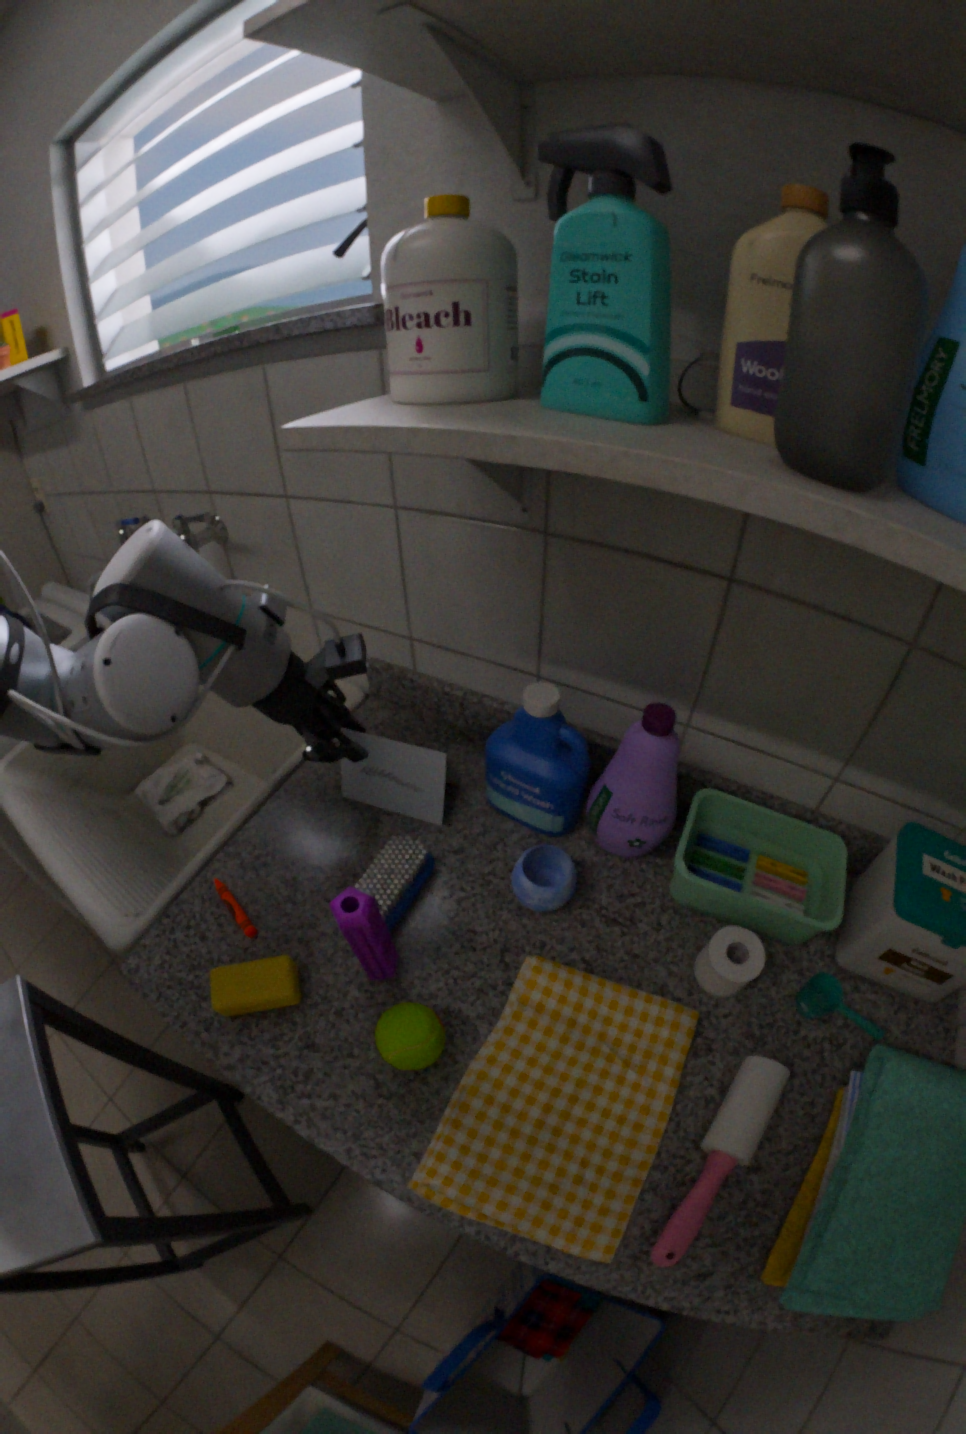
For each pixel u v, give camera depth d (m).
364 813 0.680
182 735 1.189
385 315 0.306
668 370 0.269
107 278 0.591
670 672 0.569
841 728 0.492
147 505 0.851
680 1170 0.361
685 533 0.456
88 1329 0.484
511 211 0.311
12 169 0.325
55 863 0.606
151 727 0.358
